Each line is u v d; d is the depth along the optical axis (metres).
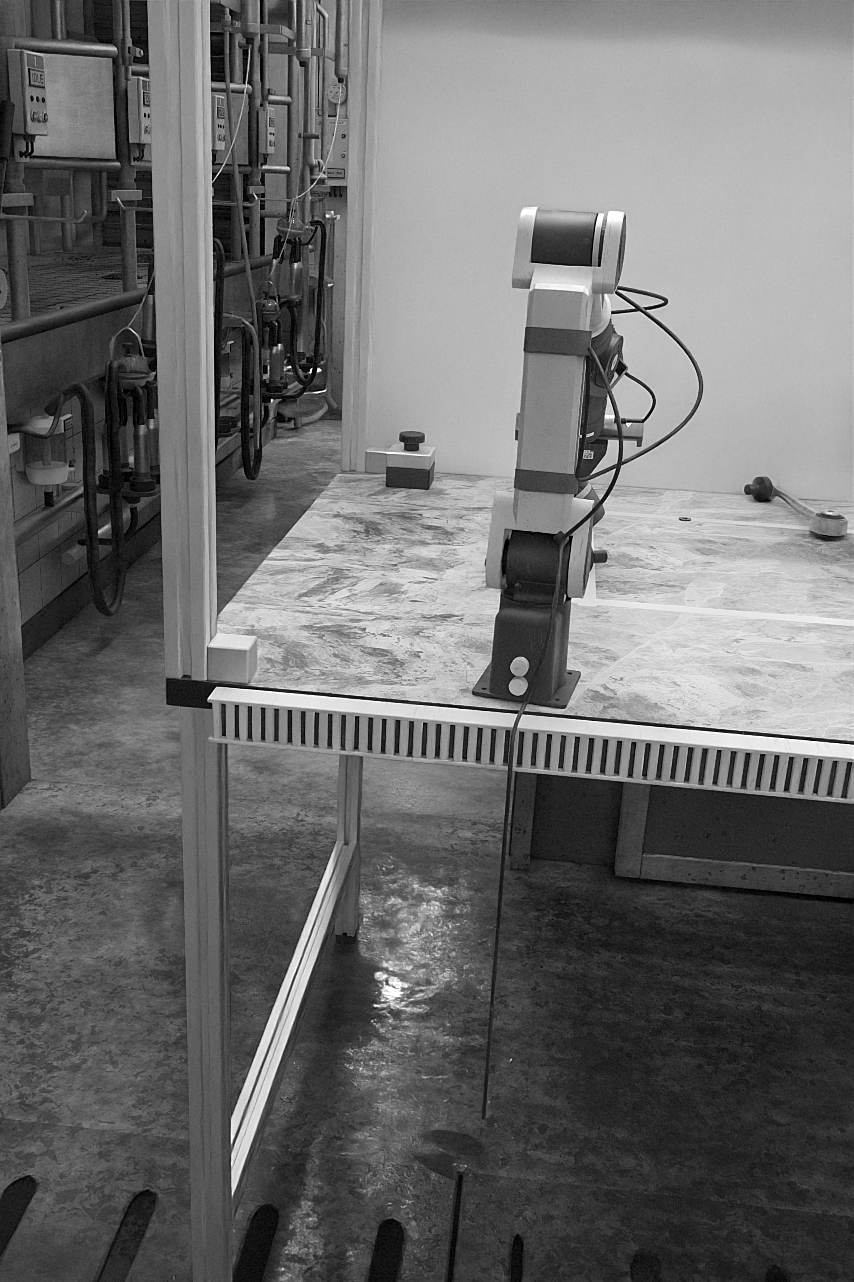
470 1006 2.167
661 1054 2.071
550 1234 1.708
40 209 6.678
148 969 2.225
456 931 2.380
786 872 2.522
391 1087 1.967
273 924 2.374
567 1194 1.777
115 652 3.638
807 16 1.761
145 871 2.530
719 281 1.893
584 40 1.806
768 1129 1.917
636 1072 2.026
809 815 2.483
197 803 1.247
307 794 2.870
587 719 1.147
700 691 1.215
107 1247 1.656
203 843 1.264
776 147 1.822
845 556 1.687
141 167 4.742
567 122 1.845
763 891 2.564
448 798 2.883
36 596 3.615
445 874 2.571
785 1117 1.944
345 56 5.711
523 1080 1.996
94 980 2.188
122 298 3.803
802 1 1.755
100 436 4.034
